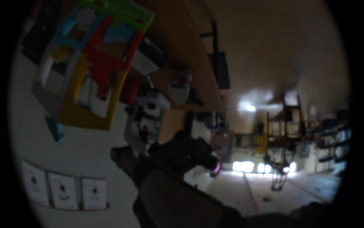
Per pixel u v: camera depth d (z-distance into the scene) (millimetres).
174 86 274
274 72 980
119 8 108
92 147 514
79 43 69
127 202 702
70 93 66
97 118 86
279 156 5125
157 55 209
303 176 2257
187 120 2052
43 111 192
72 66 66
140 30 123
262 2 383
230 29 764
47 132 212
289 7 240
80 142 435
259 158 6149
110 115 96
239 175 5945
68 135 358
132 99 391
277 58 770
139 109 540
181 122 1868
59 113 55
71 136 378
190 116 2063
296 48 485
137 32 124
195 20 788
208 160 93
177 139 95
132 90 388
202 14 713
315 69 415
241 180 4884
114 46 226
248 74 1254
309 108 1118
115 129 700
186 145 88
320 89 509
